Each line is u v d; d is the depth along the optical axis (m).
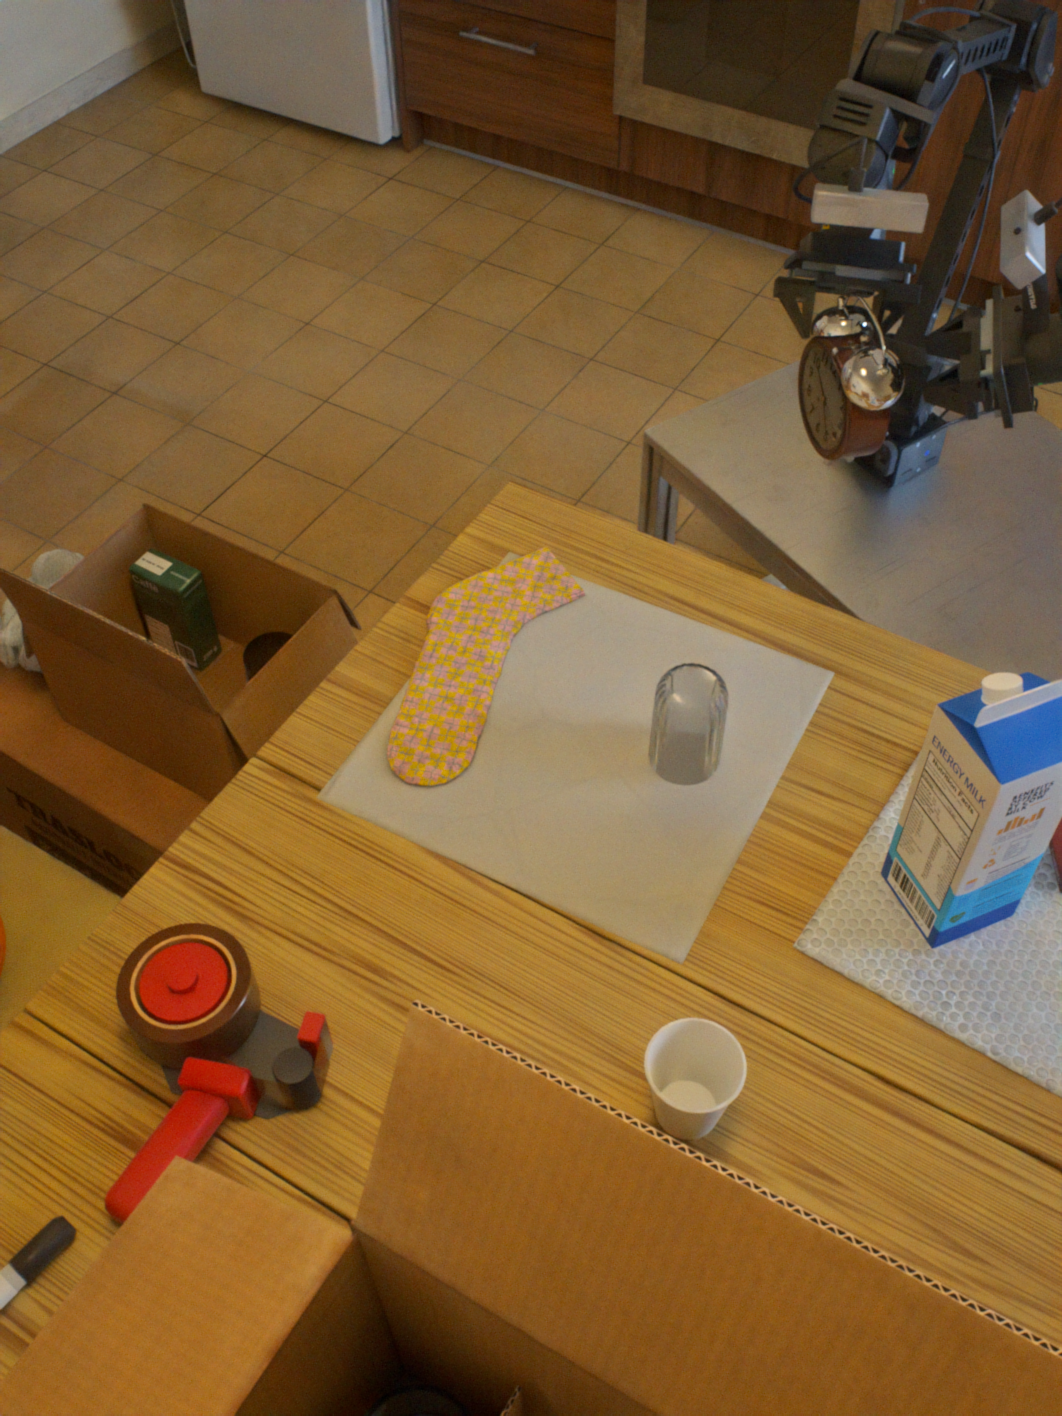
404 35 3.199
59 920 1.471
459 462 2.663
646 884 1.163
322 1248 0.685
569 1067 1.057
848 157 1.114
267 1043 1.069
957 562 1.662
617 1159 0.593
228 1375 0.648
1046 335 1.107
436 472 2.645
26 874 1.509
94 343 2.930
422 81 3.264
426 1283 0.687
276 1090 1.008
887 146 1.127
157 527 1.694
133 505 2.592
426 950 1.124
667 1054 1.012
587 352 2.890
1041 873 1.164
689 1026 0.996
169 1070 1.054
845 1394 0.572
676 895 1.156
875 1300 0.553
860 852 1.179
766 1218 0.566
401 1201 0.663
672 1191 0.584
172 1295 0.699
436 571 1.409
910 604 1.617
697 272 3.082
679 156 3.034
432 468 2.652
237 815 1.212
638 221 3.223
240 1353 0.655
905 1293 0.545
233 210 3.273
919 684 1.306
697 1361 0.605
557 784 1.232
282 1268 0.685
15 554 2.509
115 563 1.671
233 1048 1.057
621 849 1.186
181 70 3.758
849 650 1.335
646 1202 0.592
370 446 2.697
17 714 1.718
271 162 3.419
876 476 1.761
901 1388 0.558
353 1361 0.779
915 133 1.135
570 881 1.165
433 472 2.645
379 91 3.282
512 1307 0.649
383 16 3.191
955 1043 1.066
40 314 3.003
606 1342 0.627
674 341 2.913
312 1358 0.707
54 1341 0.707
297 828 1.203
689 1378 0.610
